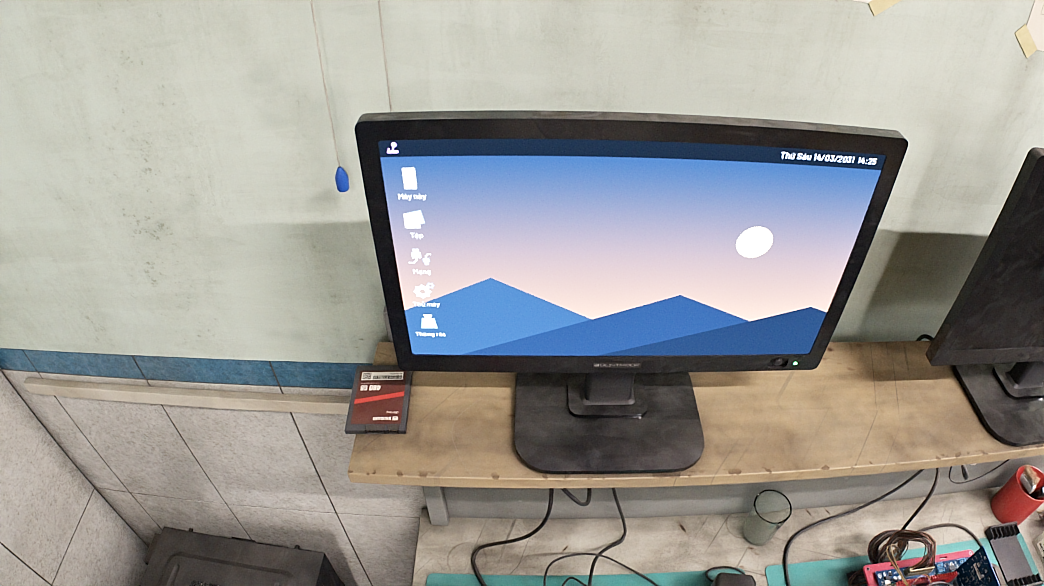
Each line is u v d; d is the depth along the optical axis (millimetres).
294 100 611
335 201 696
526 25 563
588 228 516
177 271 766
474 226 516
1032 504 985
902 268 752
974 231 708
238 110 616
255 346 859
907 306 798
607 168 478
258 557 1108
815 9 539
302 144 646
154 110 611
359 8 549
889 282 769
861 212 499
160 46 563
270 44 569
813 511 1120
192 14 543
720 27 558
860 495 1101
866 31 549
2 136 618
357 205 700
